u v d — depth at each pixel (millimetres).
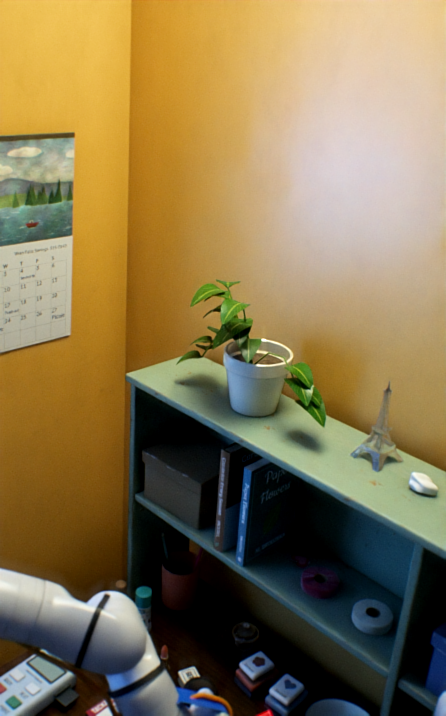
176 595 1597
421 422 1225
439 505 1088
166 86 1465
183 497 1433
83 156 1518
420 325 1183
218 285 1493
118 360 1770
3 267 1456
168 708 859
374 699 1455
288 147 1287
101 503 1889
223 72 1351
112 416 1816
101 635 813
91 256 1615
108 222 1617
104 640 813
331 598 1282
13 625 801
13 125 1390
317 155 1247
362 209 1209
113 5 1454
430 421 1212
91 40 1446
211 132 1408
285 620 1590
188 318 1583
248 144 1349
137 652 823
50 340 1611
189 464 1441
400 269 1185
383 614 1229
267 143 1318
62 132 1437
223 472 1311
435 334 1168
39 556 1797
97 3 1429
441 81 1064
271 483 1316
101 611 823
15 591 809
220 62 1351
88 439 1785
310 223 1292
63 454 1744
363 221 1213
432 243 1135
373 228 1203
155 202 1570
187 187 1490
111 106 1526
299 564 1352
